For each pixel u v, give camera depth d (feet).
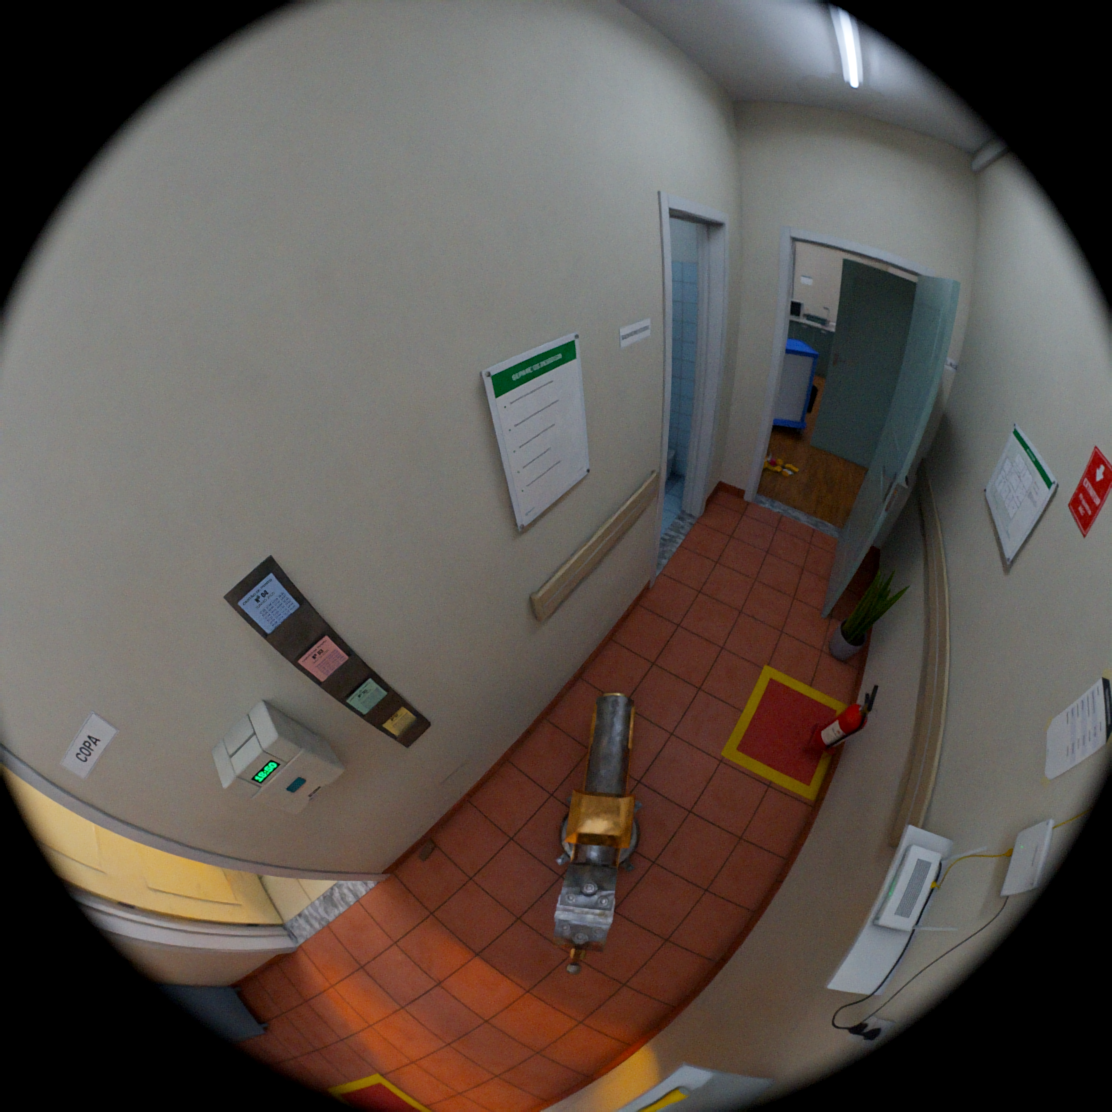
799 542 8.007
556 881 3.926
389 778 3.234
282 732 1.734
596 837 3.415
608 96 1.674
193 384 1.024
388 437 2.058
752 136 3.332
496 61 0.959
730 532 8.548
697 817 4.374
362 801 2.985
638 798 4.773
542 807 4.840
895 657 4.070
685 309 7.129
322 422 1.681
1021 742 0.800
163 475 1.041
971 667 1.972
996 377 2.160
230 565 1.490
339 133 0.830
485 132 1.365
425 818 4.180
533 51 1.000
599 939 2.256
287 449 1.575
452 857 4.253
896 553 5.757
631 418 4.321
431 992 2.349
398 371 1.917
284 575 1.782
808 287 14.225
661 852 4.072
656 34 1.225
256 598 1.619
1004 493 1.991
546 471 3.329
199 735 1.430
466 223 1.719
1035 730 0.697
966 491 3.095
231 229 0.787
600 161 2.119
